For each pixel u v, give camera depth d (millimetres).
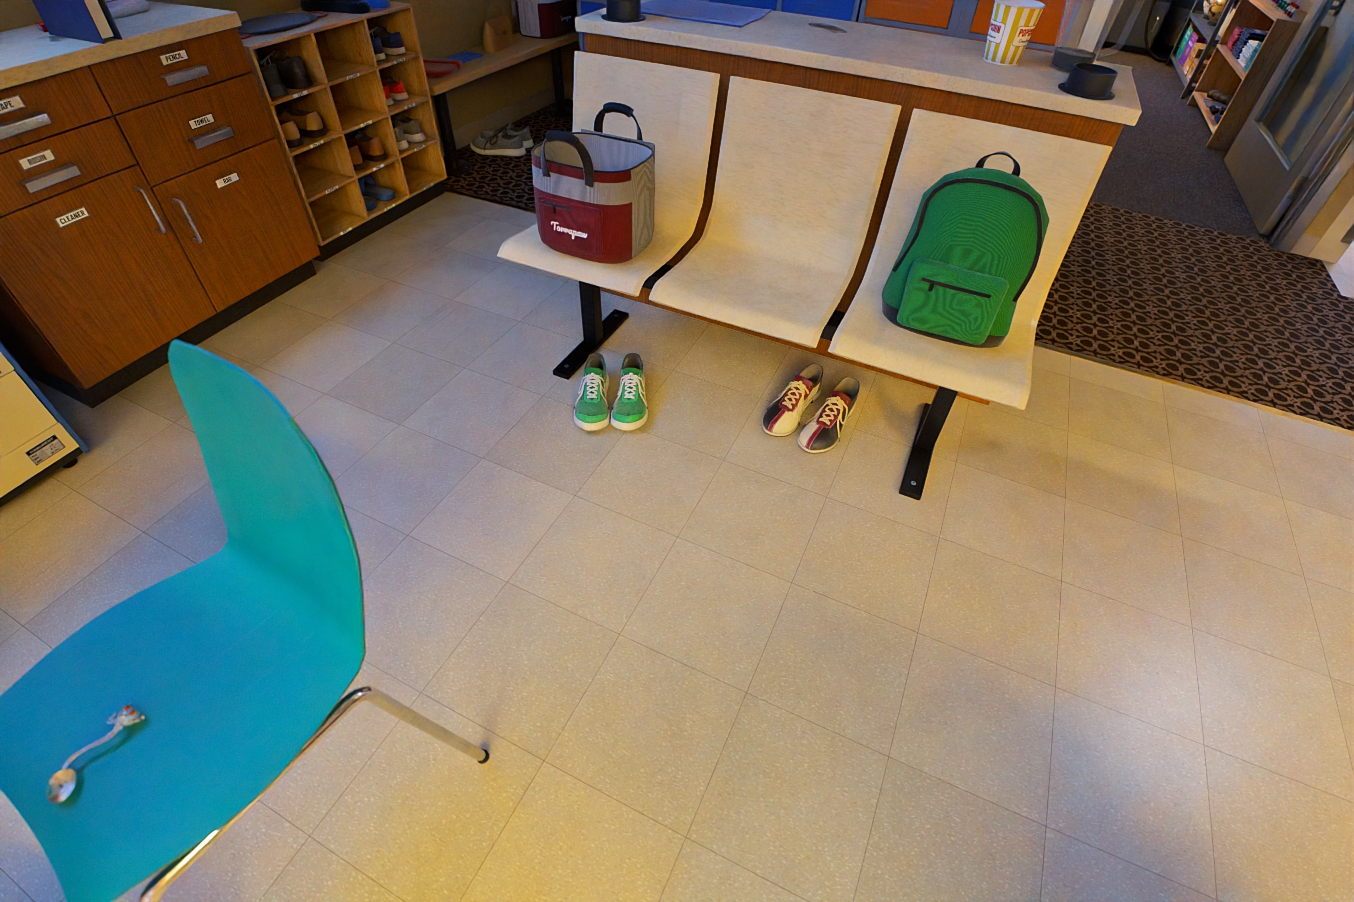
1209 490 1791
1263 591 1548
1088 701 1339
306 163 2555
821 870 1107
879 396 2038
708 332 2257
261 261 2162
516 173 3193
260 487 883
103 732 801
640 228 1695
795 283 1703
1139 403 2061
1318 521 1719
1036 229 1302
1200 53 4720
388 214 2748
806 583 1532
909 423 1951
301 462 745
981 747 1266
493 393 1987
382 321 2245
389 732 1251
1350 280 2750
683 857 1116
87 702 825
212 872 1065
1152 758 1255
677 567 1553
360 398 1952
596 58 1770
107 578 1469
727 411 1962
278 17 2179
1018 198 1278
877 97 1603
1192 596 1534
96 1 1497
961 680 1367
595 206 1602
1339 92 2659
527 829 1139
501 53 3157
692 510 1681
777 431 1866
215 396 809
